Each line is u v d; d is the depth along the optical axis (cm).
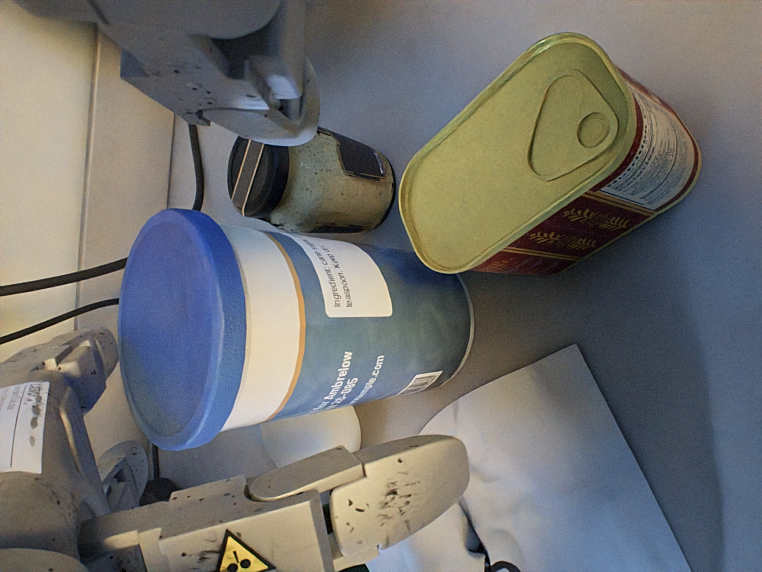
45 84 53.5
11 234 53.1
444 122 33.8
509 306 30.2
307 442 34.0
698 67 23.8
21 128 52.6
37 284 41.7
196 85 9.4
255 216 31.9
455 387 32.7
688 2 24.1
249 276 21.6
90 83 56.2
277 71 9.7
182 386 21.9
